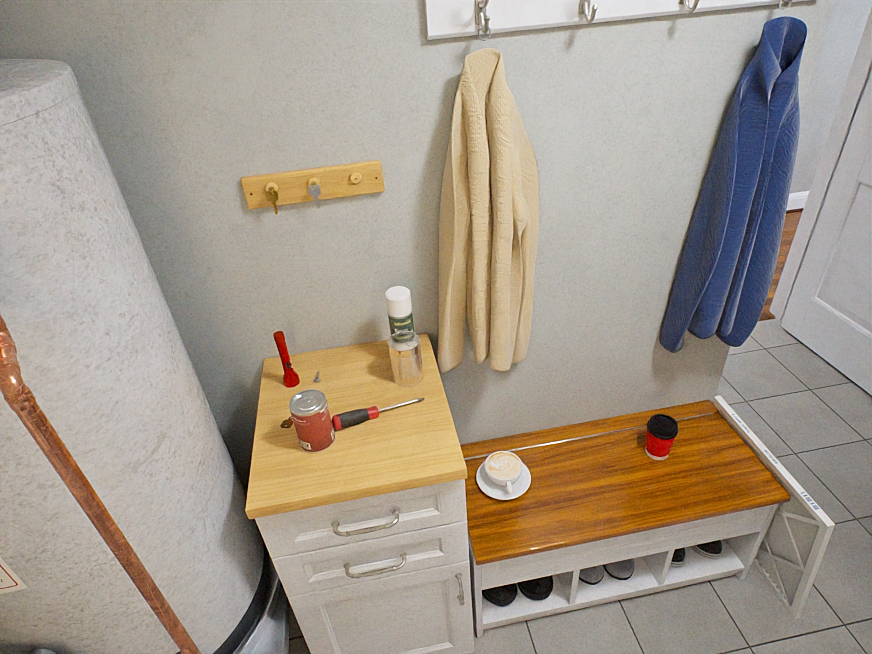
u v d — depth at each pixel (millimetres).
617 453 1696
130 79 1050
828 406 2416
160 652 1107
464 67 1088
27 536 842
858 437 2265
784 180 1328
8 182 671
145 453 935
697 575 1764
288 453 1178
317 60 1087
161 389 956
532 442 1755
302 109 1132
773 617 1716
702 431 1744
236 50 1053
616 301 1556
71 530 876
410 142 1208
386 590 1337
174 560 1049
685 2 1112
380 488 1101
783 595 1746
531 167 1271
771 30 1158
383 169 1231
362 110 1154
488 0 1013
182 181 1170
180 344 1060
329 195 1226
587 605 1774
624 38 1164
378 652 1514
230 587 1216
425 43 1103
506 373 1636
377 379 1355
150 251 1243
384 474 1115
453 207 1192
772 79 1180
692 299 1460
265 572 1389
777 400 2464
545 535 1486
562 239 1412
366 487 1093
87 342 803
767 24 1148
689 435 1735
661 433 1596
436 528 1234
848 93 2334
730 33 1197
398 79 1132
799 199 3905
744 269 1400
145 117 1090
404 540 1238
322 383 1357
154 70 1048
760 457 1644
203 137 1129
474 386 1643
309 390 1168
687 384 1801
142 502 953
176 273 1283
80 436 829
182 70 1056
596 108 1238
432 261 1383
